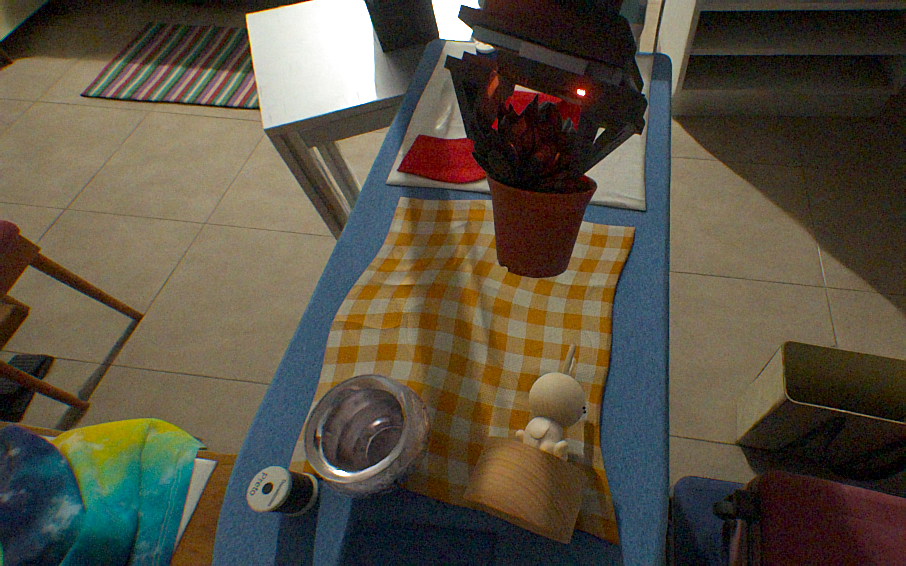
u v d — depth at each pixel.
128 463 0.533
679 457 1.223
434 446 0.416
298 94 0.761
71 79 2.081
